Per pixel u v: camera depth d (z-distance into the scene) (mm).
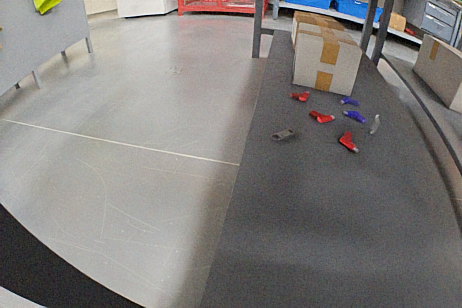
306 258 317
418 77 910
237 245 336
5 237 78
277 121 559
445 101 720
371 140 518
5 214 80
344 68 615
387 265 293
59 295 117
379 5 2286
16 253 84
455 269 253
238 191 410
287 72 770
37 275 99
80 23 1353
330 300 265
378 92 715
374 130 526
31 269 95
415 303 233
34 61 1054
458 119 646
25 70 1001
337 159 469
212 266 310
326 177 433
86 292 150
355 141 514
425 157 477
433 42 755
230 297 277
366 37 1082
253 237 345
